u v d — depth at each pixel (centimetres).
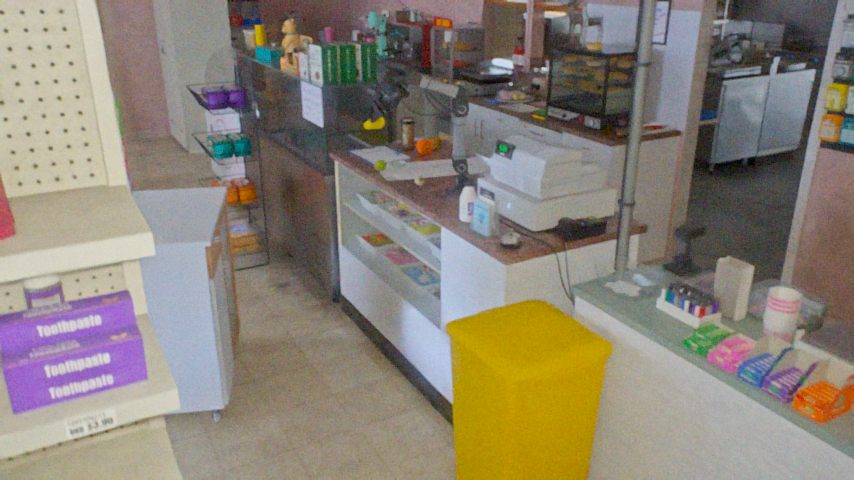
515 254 256.3
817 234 397.1
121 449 129.4
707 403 205.1
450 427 319.6
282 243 503.0
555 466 233.3
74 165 114.9
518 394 212.8
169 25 722.5
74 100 111.9
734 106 665.7
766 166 711.7
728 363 196.7
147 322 123.8
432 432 316.3
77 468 124.8
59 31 108.1
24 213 104.8
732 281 220.8
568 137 478.4
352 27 899.1
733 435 198.9
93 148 115.4
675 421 217.7
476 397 231.5
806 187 396.3
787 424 182.9
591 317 244.1
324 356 376.5
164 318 300.1
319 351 381.3
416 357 342.8
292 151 447.9
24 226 99.7
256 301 436.9
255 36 620.1
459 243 285.5
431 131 661.7
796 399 180.1
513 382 209.7
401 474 290.9
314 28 882.6
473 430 238.7
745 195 626.6
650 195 473.3
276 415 328.5
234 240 477.5
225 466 296.1
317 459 299.7
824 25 880.6
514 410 215.4
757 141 698.1
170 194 348.3
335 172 395.2
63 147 113.3
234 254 506.1
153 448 129.6
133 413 102.4
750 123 684.4
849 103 362.6
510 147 289.2
